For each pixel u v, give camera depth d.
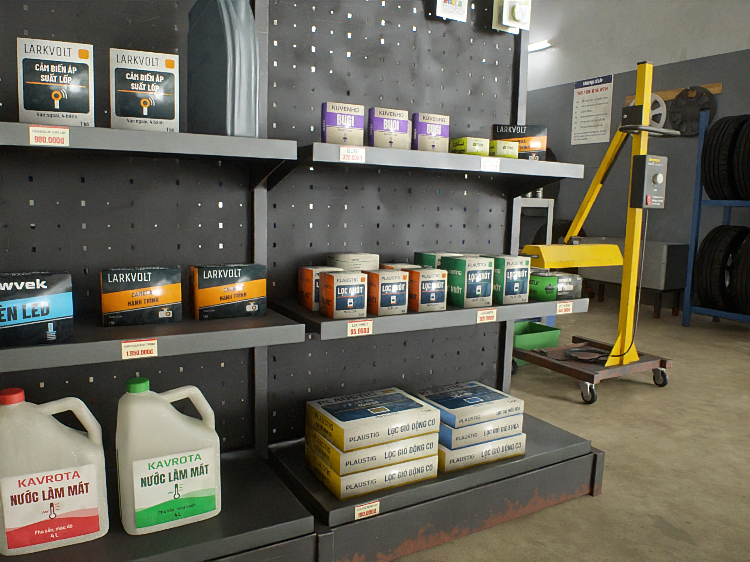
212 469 1.180
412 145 1.392
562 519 1.519
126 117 1.055
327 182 1.556
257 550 1.139
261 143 1.152
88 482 1.074
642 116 2.394
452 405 1.491
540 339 3.026
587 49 5.389
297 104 1.485
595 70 5.327
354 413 1.362
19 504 1.019
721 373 2.920
